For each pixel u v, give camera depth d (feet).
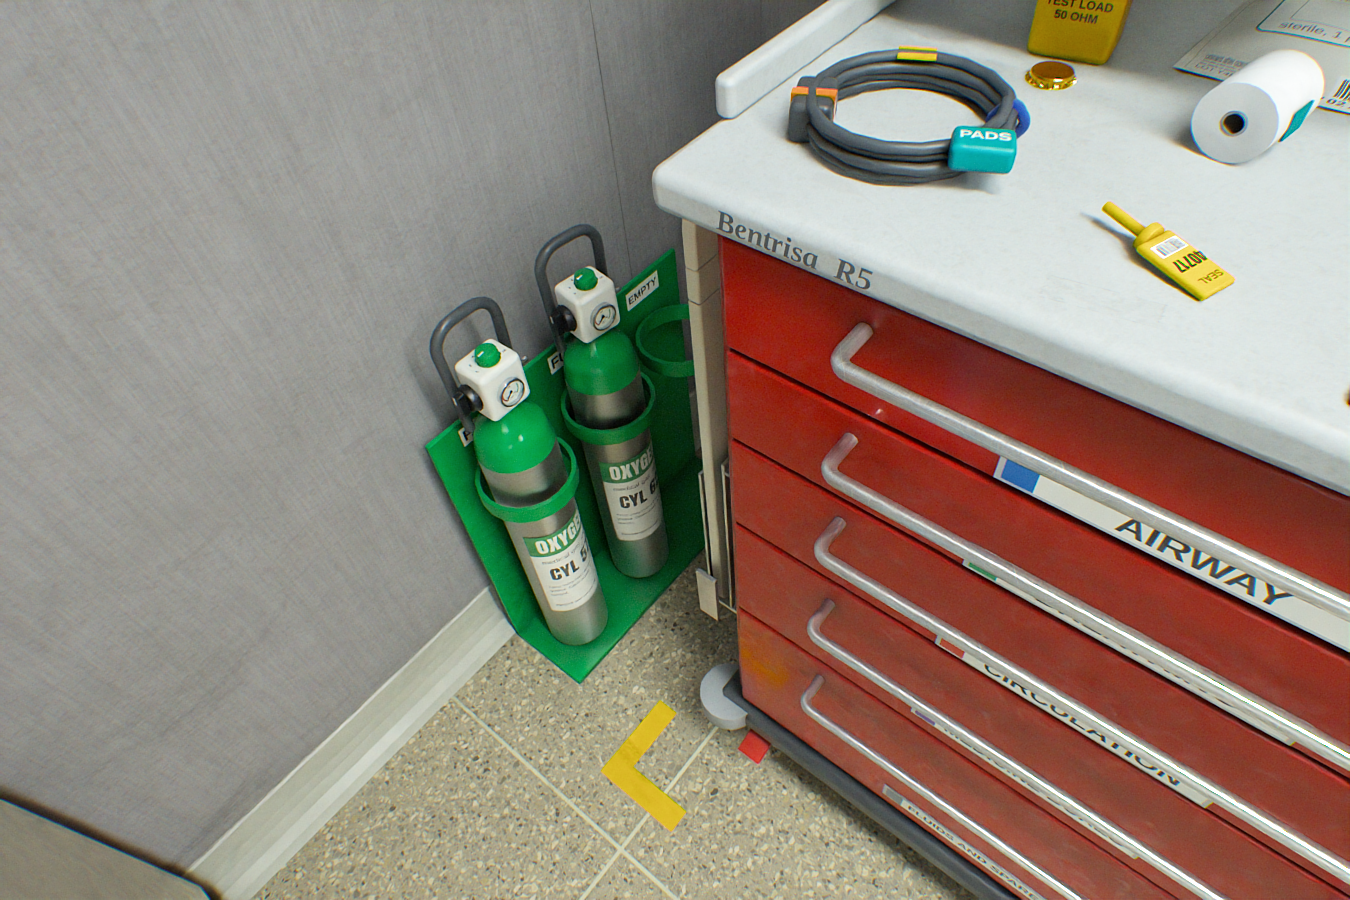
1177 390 1.207
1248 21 1.769
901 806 3.116
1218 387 1.176
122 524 2.639
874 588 1.959
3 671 2.555
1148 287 1.314
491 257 3.358
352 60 2.533
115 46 2.048
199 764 3.378
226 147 2.361
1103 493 1.302
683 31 3.635
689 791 3.966
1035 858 2.643
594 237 3.218
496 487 3.378
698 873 3.733
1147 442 1.345
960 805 2.758
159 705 3.082
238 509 2.958
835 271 1.497
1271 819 1.575
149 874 3.133
